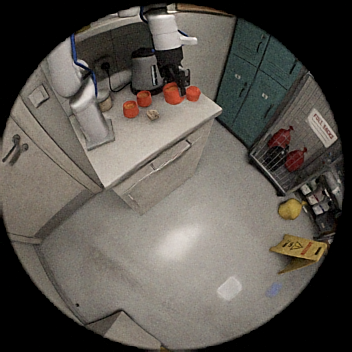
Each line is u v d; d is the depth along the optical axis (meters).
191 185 1.471
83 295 1.001
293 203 1.174
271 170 1.393
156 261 1.204
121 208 1.370
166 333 0.891
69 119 0.659
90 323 0.850
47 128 0.580
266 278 1.107
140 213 1.182
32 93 0.369
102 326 0.646
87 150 0.558
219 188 1.466
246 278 1.128
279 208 1.359
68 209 1.232
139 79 0.595
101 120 0.491
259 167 1.568
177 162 0.871
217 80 1.277
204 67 1.015
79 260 1.149
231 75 1.131
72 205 1.241
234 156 1.606
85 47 0.396
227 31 0.733
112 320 0.731
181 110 0.642
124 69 0.644
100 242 1.239
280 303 0.945
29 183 0.681
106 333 0.500
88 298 0.995
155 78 0.606
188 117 0.627
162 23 0.220
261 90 0.992
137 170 0.624
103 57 0.497
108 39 0.432
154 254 1.228
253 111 1.220
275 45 0.572
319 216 1.124
